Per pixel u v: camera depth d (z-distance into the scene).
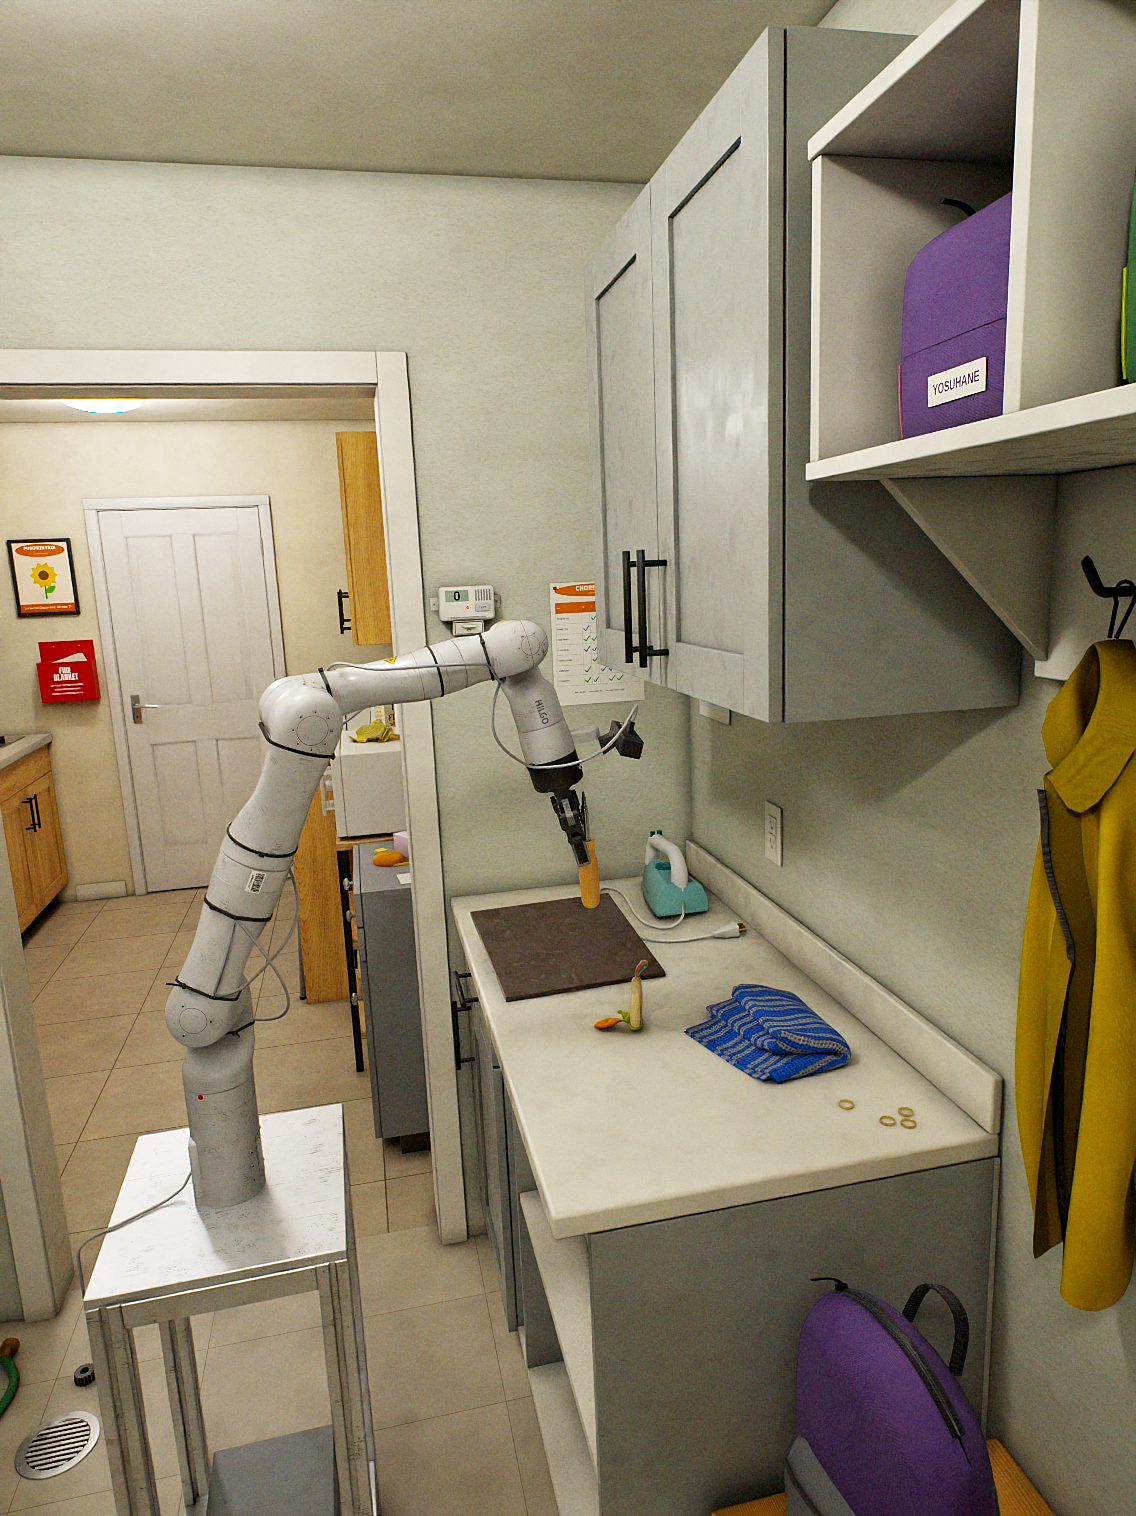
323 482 5.050
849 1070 1.423
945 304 0.842
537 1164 1.231
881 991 1.497
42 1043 3.557
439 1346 2.089
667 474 1.350
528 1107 1.360
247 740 5.213
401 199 1.966
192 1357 1.585
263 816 1.213
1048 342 0.679
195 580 5.001
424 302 2.011
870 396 0.975
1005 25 0.708
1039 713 1.121
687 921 2.040
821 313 0.949
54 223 1.841
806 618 1.071
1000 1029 1.240
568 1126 1.310
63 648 4.916
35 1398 1.998
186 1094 1.315
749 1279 1.207
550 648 2.203
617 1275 1.163
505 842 2.263
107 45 1.451
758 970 1.782
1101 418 0.604
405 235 1.980
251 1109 1.342
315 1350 2.092
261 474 4.977
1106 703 0.891
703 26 1.467
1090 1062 0.937
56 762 5.010
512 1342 2.091
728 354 1.129
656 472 1.400
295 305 1.959
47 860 4.850
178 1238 1.273
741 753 2.012
